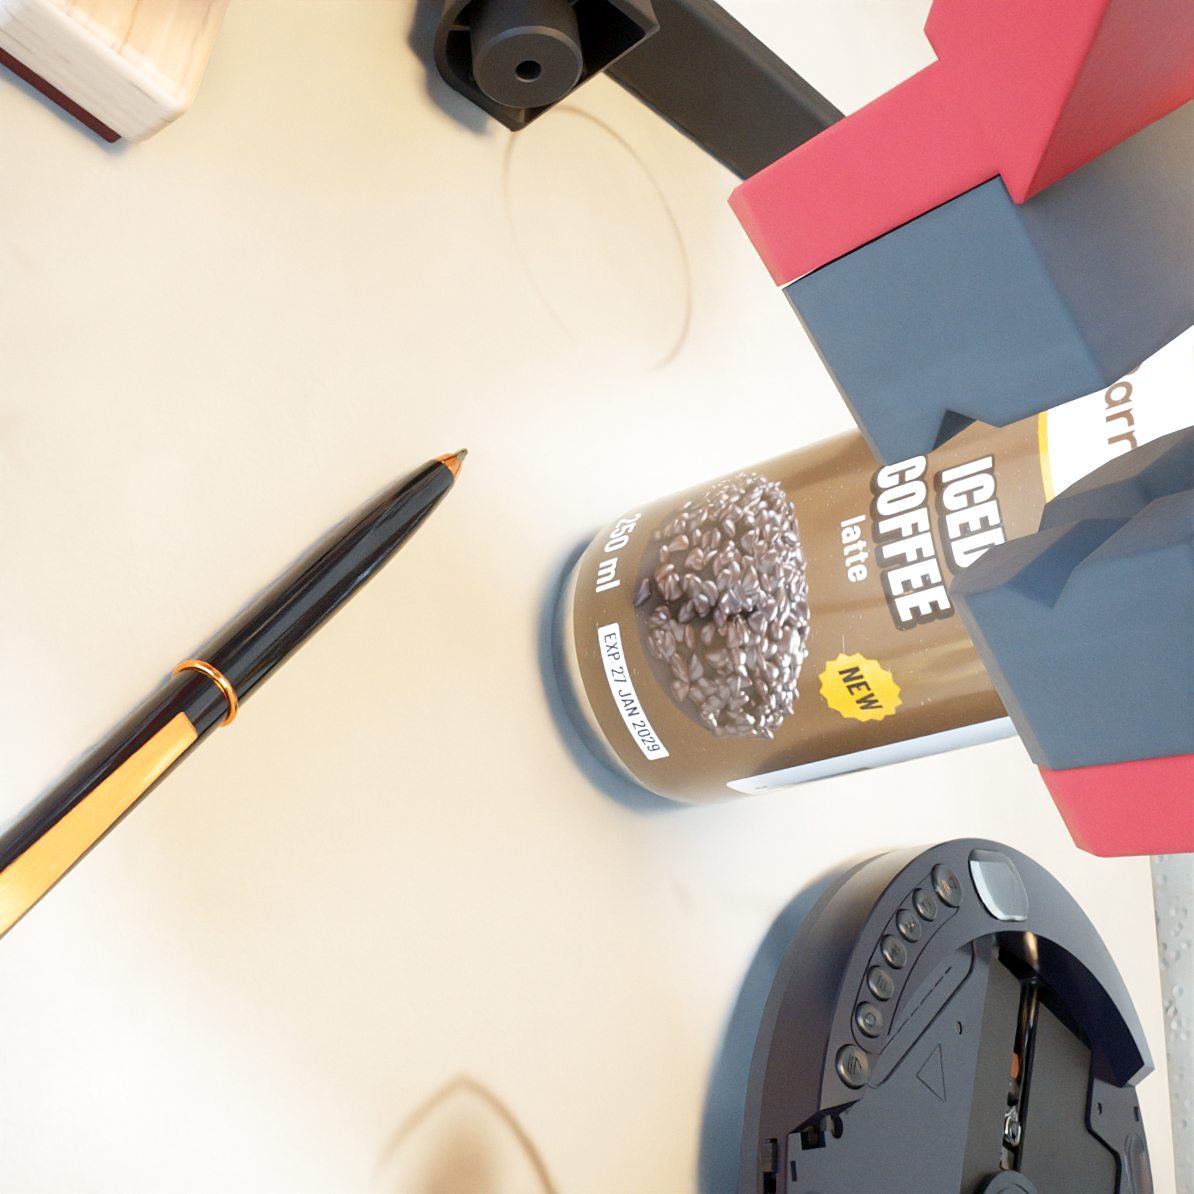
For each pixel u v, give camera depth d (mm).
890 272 74
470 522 291
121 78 236
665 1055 294
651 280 350
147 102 240
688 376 352
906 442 79
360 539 257
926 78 67
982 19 64
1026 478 238
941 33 66
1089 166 70
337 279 281
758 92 364
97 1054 213
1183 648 72
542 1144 267
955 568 244
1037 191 67
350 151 291
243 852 238
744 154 380
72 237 242
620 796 302
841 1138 292
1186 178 73
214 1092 224
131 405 243
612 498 322
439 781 270
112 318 244
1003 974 349
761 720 270
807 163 75
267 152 276
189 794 234
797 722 268
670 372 347
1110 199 71
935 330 74
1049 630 78
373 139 297
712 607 270
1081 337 68
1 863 201
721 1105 302
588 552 296
